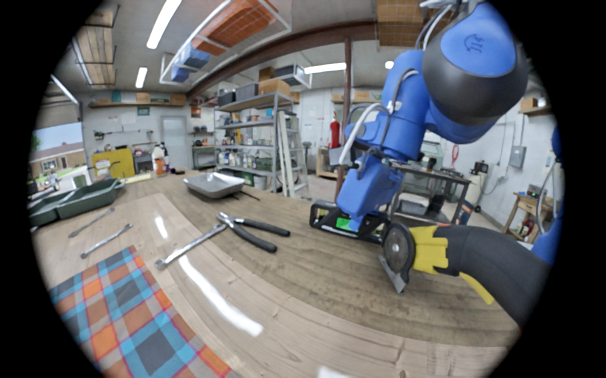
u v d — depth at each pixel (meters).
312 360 0.078
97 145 1.739
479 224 1.549
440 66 0.064
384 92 0.177
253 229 0.279
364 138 0.210
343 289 0.156
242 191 0.482
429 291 0.128
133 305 0.082
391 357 0.068
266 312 0.124
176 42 1.251
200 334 0.086
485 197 1.850
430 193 3.106
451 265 0.080
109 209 0.237
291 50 1.711
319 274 0.182
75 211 0.164
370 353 0.077
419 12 0.467
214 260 0.187
